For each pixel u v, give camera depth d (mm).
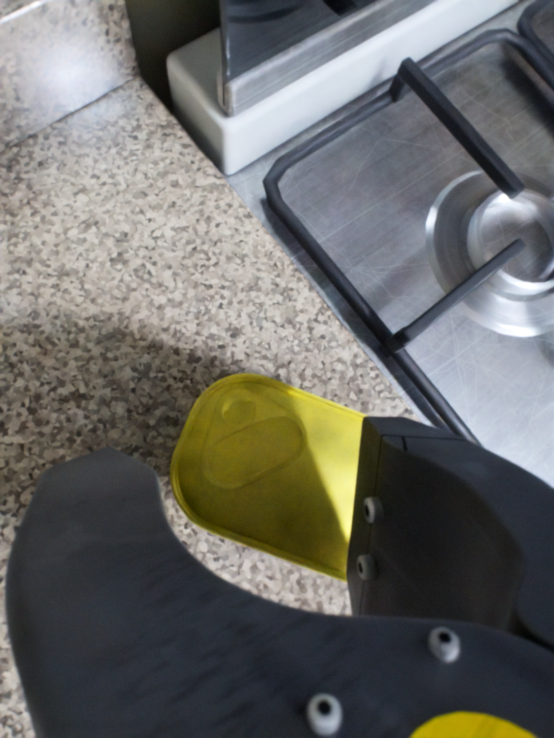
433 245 312
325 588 241
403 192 321
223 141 272
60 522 78
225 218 274
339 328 269
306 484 170
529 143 343
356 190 317
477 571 84
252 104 256
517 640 55
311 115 305
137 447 243
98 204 266
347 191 316
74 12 224
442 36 331
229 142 271
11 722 212
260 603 60
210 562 236
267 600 60
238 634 55
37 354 246
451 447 107
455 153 333
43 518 80
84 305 254
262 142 294
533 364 307
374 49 287
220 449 169
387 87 337
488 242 321
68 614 58
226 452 169
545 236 328
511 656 53
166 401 249
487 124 341
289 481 170
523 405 301
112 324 254
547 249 326
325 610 239
